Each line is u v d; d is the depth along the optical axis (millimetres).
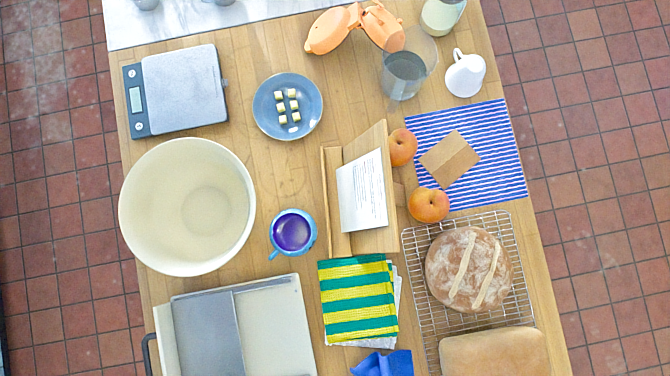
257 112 1000
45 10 2030
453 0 881
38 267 1884
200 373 900
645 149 1895
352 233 954
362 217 866
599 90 1931
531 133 1913
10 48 2010
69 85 1982
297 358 920
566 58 1951
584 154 1897
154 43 1043
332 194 976
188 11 1051
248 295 937
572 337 1806
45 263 1885
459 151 991
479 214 963
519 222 975
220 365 902
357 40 1033
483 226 975
